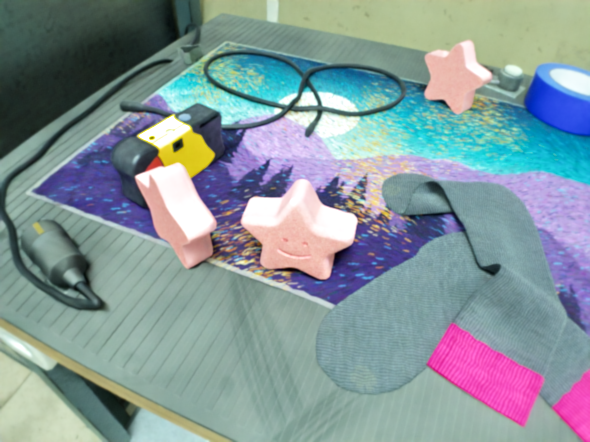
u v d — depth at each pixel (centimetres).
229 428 26.3
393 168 45.6
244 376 28.7
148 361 29.3
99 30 64.2
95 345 30.0
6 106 53.1
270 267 34.4
